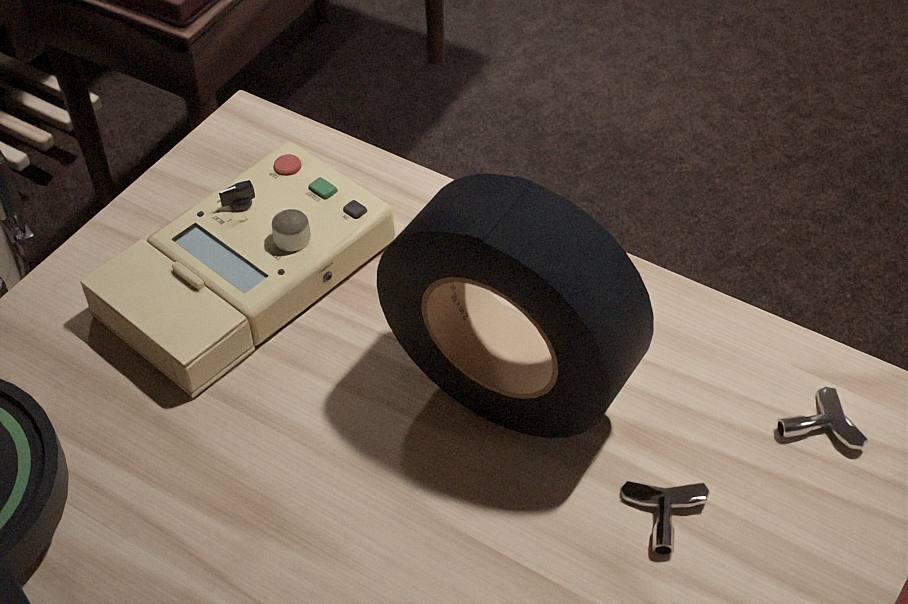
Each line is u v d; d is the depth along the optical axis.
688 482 0.681
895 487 0.677
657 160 2.144
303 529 0.667
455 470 0.690
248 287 0.741
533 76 2.297
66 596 0.644
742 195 2.084
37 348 0.752
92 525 0.672
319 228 0.768
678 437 0.701
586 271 0.614
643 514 0.669
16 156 2.058
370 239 0.777
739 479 0.682
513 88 2.276
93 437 0.709
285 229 0.745
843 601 0.634
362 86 2.289
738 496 0.675
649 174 2.122
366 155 0.858
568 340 0.622
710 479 0.682
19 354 0.750
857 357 0.735
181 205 0.830
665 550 0.654
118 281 0.743
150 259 0.754
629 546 0.657
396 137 2.196
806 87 2.261
